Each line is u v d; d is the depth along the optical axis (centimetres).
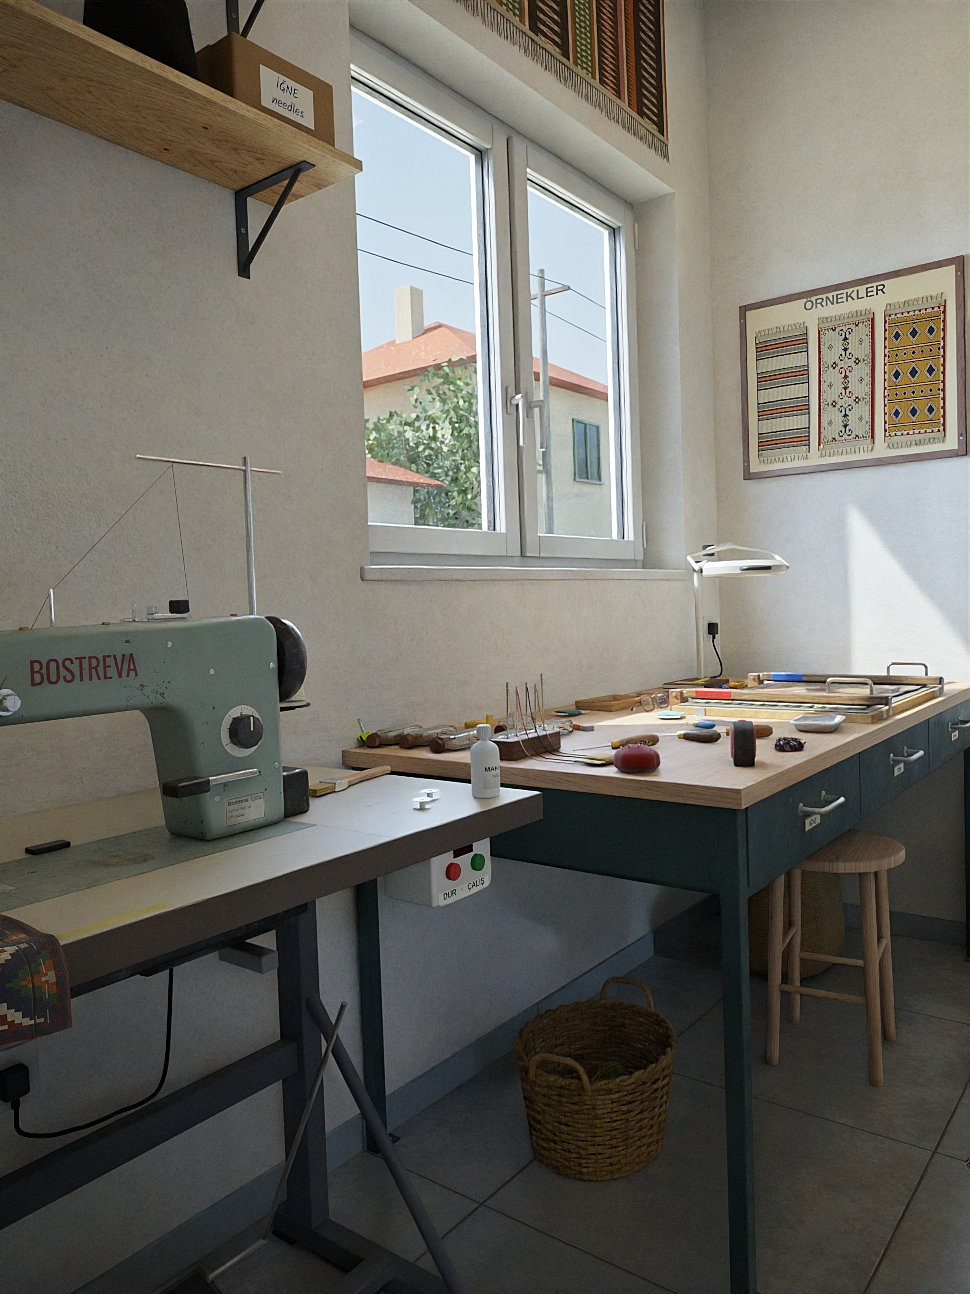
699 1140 182.5
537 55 233.4
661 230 296.2
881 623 286.0
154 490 148.8
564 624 242.1
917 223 274.2
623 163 272.7
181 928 87.2
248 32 158.7
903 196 276.1
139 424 146.7
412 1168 176.7
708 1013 237.7
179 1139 151.9
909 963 265.0
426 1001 199.4
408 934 195.1
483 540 235.6
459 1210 164.0
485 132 236.8
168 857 104.9
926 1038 220.6
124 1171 144.3
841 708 197.9
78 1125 138.5
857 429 285.8
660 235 296.5
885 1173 170.2
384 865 108.4
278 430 168.5
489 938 216.7
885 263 280.0
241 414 162.1
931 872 281.1
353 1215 163.6
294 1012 153.7
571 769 150.6
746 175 304.2
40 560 134.3
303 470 173.1
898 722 196.0
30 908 88.2
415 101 216.6
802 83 292.0
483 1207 164.5
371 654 186.8
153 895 90.9
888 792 193.5
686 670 297.7
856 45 281.8
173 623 107.4
